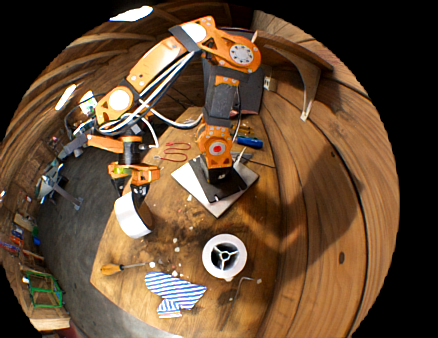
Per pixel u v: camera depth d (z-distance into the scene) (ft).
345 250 0.194
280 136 1.129
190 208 1.090
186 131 1.731
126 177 5.392
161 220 1.060
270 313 0.550
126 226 0.723
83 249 3.736
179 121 1.965
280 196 1.100
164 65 0.260
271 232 0.910
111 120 0.431
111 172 0.792
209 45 0.189
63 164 9.484
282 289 0.589
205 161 0.998
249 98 1.897
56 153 7.744
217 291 0.746
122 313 2.513
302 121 0.595
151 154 1.525
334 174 0.336
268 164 1.272
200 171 1.192
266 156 1.340
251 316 0.594
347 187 0.235
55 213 5.113
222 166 0.933
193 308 0.687
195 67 3.531
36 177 5.094
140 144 0.651
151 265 0.876
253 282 0.741
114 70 3.043
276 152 1.285
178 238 0.973
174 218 1.059
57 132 6.393
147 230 0.815
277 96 0.988
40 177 5.900
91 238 3.990
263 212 1.004
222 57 0.226
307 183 0.631
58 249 3.674
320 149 0.443
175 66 0.259
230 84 0.381
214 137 0.704
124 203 0.737
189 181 1.181
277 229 0.914
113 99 0.333
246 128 1.697
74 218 4.614
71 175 6.982
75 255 3.572
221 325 0.590
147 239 0.986
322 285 0.254
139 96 0.372
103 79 3.468
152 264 0.880
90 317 2.067
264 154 1.360
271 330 0.395
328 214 0.380
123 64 2.795
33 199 4.888
